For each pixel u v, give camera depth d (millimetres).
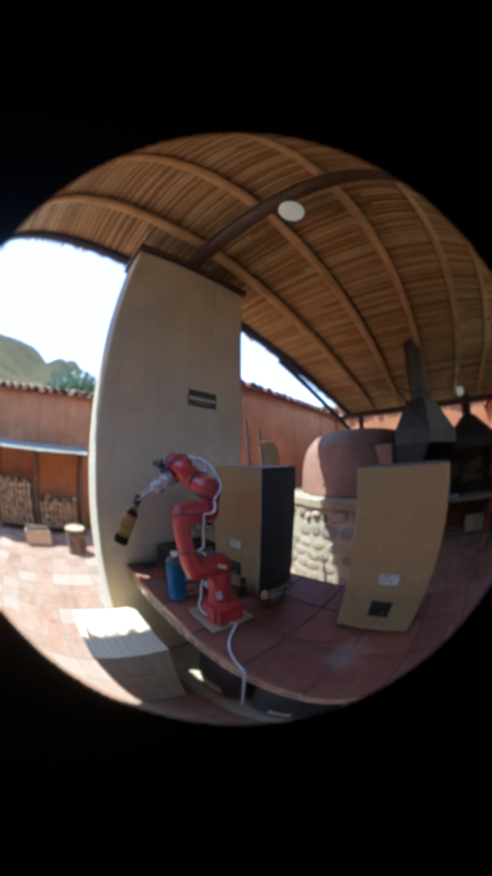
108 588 962
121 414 1187
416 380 2086
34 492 2914
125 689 332
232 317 1857
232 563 973
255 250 1593
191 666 888
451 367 2272
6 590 703
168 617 732
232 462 1706
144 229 1334
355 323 2142
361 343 2557
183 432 1454
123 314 1206
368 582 527
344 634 477
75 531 2610
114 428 1152
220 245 1376
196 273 1625
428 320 1734
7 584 836
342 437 2746
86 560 2466
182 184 878
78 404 4092
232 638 541
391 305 1790
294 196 837
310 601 760
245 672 363
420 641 219
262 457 2281
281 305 2122
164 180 798
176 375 1452
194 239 1418
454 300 1160
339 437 2784
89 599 1547
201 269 1624
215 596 673
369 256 1328
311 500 2597
